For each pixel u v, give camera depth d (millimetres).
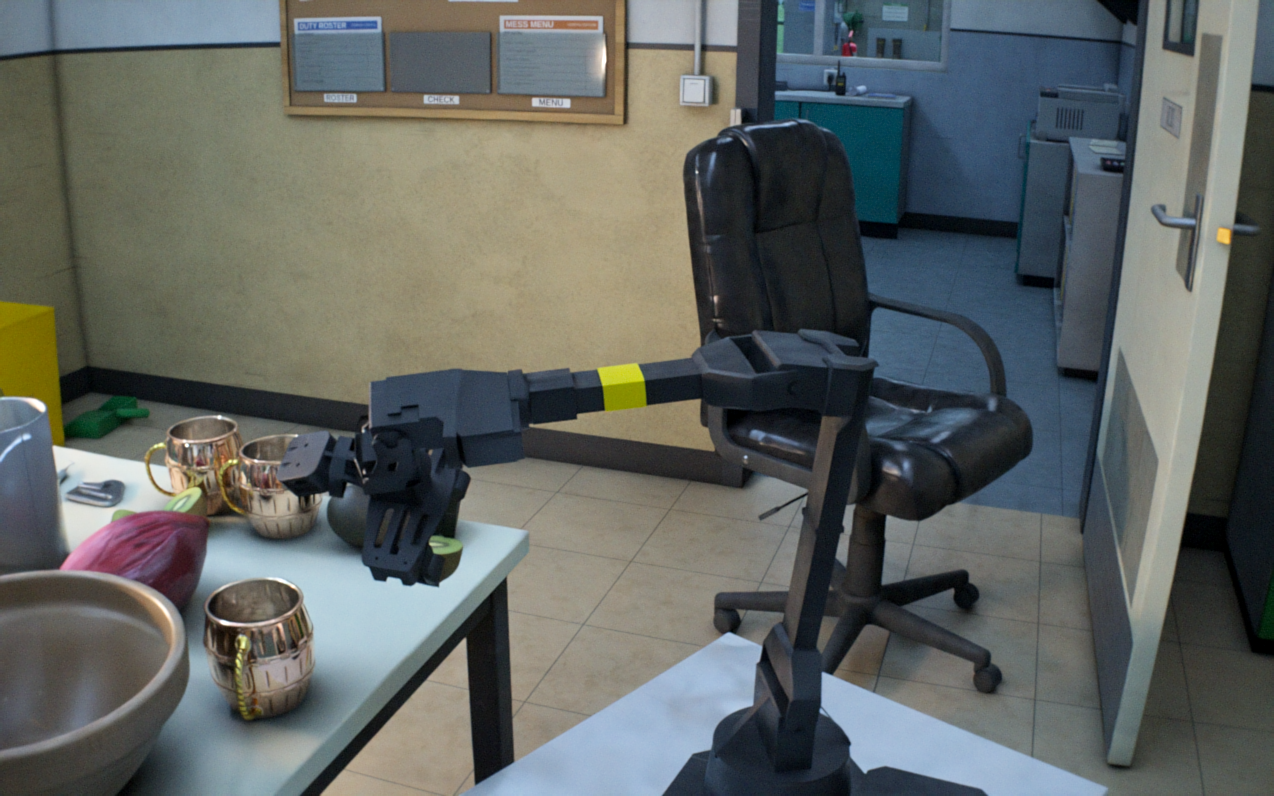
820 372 875
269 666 957
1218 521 2950
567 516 3166
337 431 3735
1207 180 1775
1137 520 2163
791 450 2275
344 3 3260
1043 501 3285
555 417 882
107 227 3806
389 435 867
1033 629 2609
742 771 996
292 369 3734
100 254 3852
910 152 6963
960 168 6898
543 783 1104
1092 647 2529
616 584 2810
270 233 3599
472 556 1293
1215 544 2971
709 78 2988
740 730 1054
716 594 2597
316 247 3561
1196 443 1873
